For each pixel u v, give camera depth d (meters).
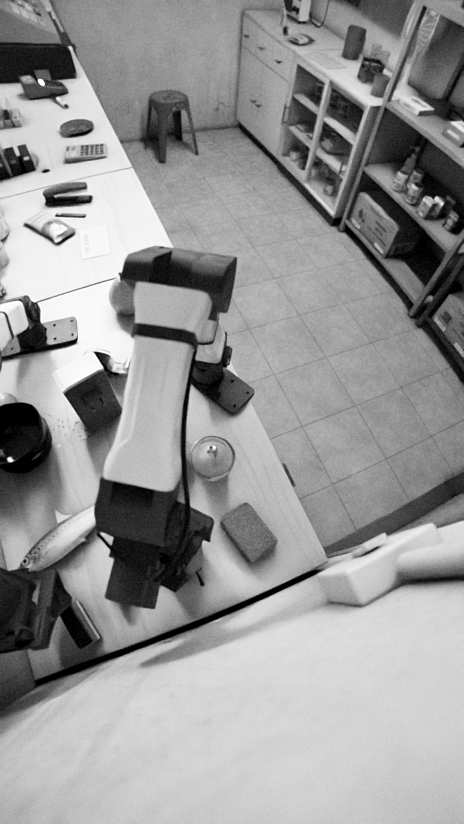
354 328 2.026
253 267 2.169
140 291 0.314
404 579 0.253
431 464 1.698
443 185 1.963
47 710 0.303
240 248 2.238
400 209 2.072
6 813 0.147
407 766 0.076
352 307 2.096
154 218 0.988
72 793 0.134
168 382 0.321
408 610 0.187
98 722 0.209
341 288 2.158
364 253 2.335
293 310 2.042
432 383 1.911
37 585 0.561
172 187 2.502
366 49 2.045
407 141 1.947
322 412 1.773
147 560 0.363
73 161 1.109
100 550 0.600
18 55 1.322
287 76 2.132
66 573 0.576
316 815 0.074
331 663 0.163
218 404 0.741
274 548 0.629
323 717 0.113
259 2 2.293
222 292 0.320
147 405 0.321
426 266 2.179
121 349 0.782
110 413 0.687
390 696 0.107
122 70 2.326
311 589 0.460
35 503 0.623
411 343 2.021
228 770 0.104
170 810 0.098
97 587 0.572
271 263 2.199
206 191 2.504
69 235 0.937
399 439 1.744
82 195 1.011
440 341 2.053
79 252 0.908
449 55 1.647
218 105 2.815
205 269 0.310
